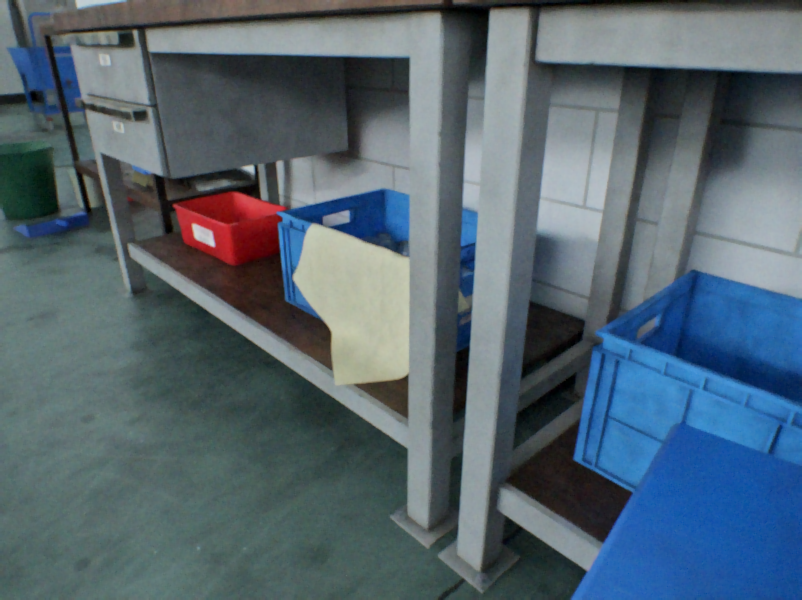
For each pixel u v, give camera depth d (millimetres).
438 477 868
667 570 318
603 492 756
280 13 731
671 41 436
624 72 961
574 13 485
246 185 2052
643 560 325
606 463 769
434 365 765
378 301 1023
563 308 1309
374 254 987
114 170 1601
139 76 1181
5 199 2472
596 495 751
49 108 5191
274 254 1595
